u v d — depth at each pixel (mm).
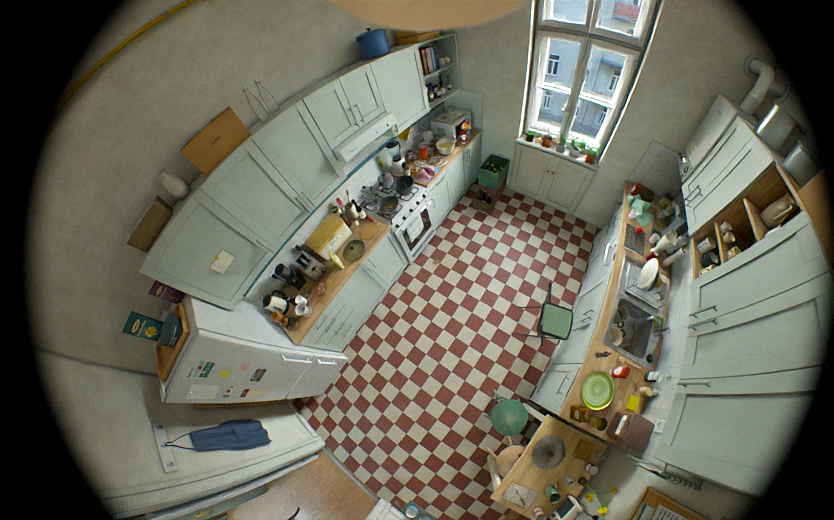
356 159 1892
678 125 943
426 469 1604
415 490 1499
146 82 341
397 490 1514
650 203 1433
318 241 1760
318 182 1371
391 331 2378
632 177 1638
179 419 777
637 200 1551
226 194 868
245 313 1322
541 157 2254
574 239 2493
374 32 1022
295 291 1785
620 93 1189
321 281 1781
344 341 2222
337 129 1265
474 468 1542
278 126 927
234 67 686
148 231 580
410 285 2612
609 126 1510
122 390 498
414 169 2237
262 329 1348
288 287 1824
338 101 1143
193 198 710
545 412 1679
